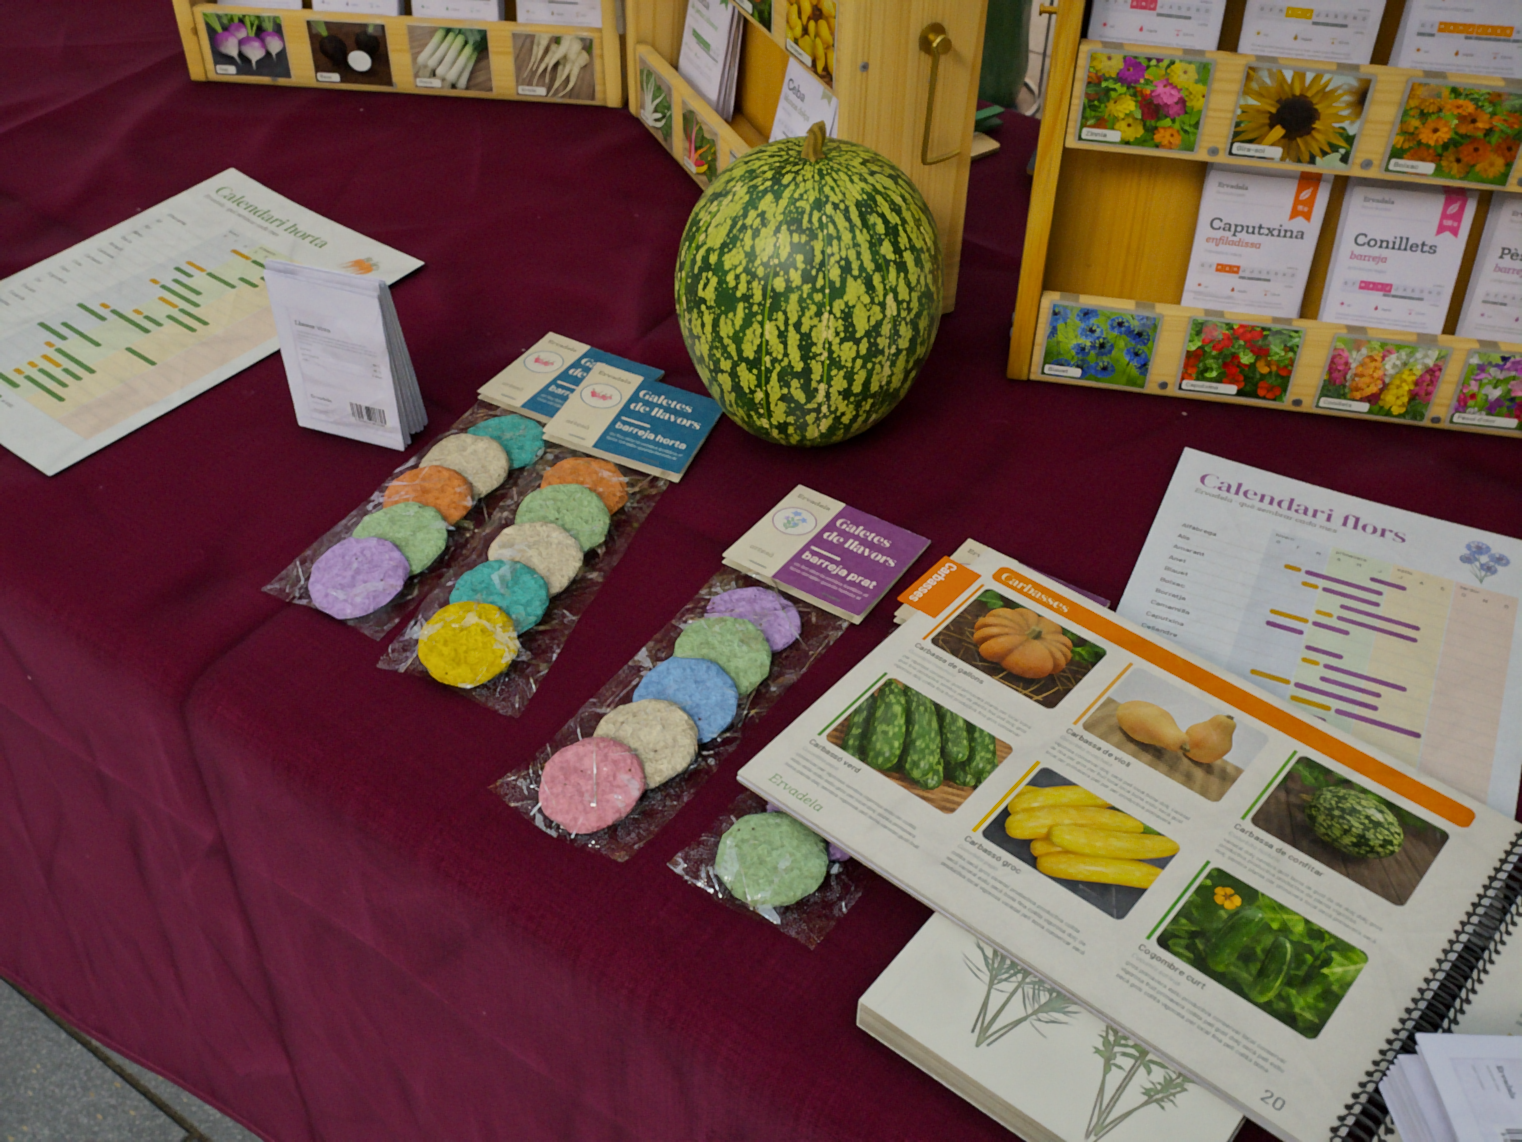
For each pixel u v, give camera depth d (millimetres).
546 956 742
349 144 1269
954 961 696
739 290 880
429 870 770
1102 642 832
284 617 876
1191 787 761
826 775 765
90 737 945
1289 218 981
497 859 758
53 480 960
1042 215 963
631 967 718
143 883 1027
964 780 763
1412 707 832
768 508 947
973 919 705
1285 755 776
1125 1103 648
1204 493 956
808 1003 702
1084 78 905
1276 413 1021
